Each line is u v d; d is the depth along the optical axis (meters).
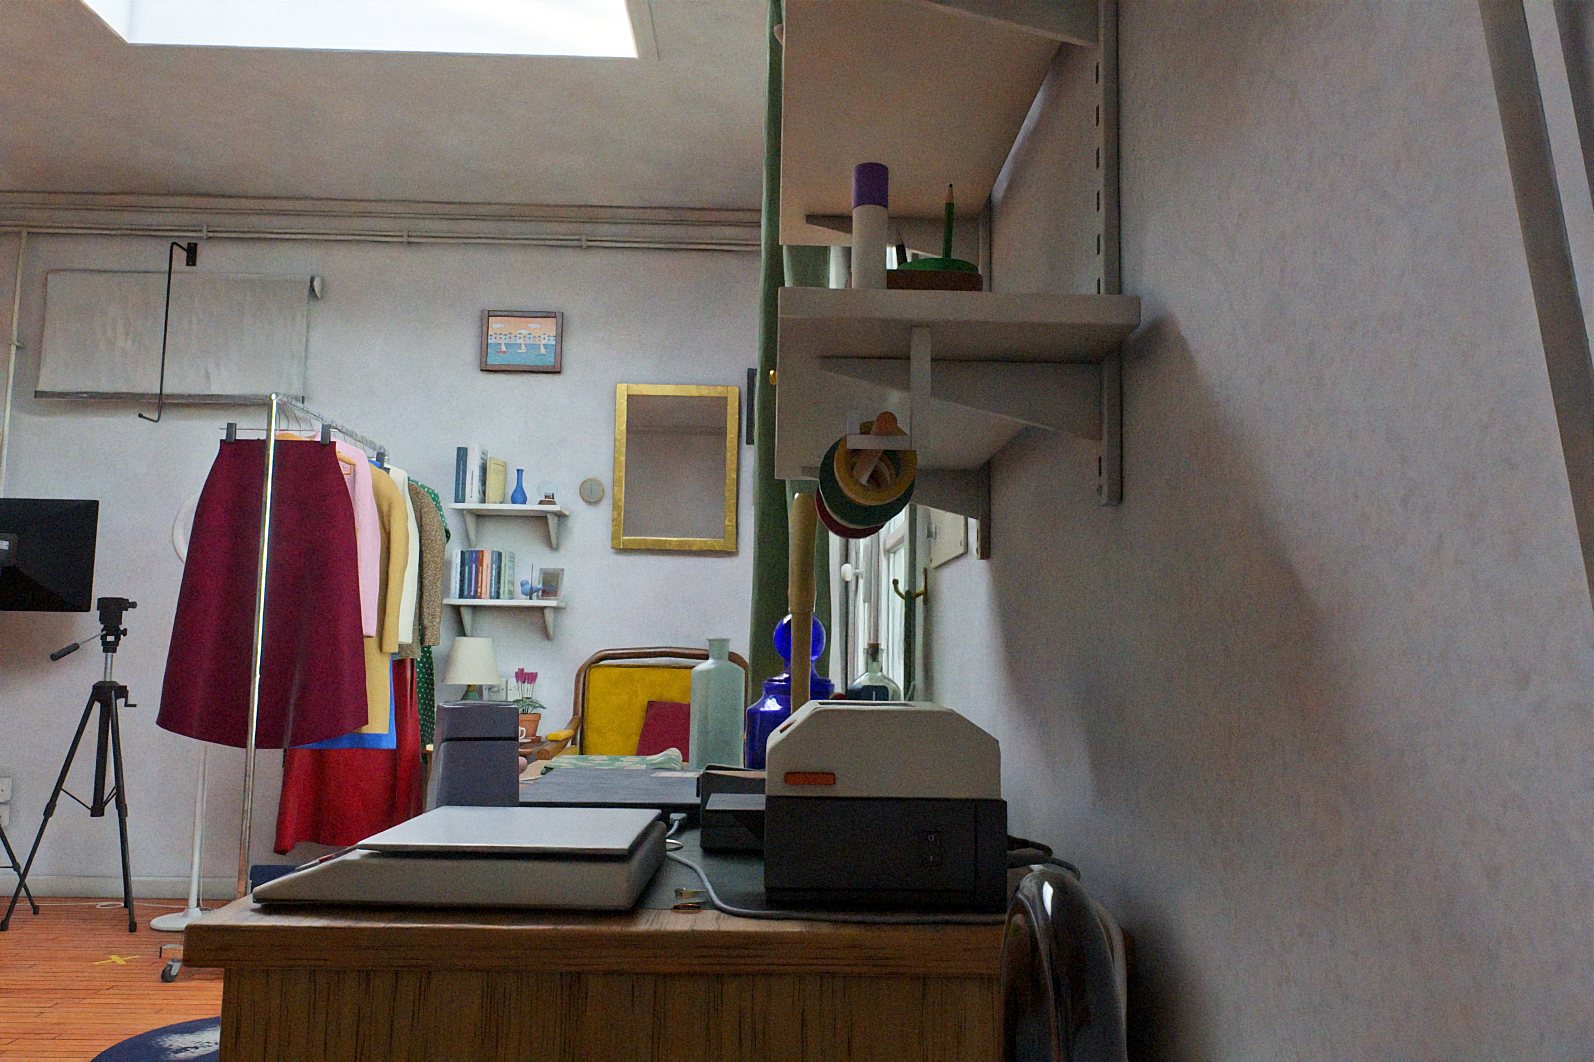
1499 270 0.398
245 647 3.387
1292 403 0.556
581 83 3.542
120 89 3.633
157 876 4.289
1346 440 0.502
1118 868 0.816
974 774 0.775
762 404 1.906
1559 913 0.362
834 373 0.836
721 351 4.529
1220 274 0.649
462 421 4.479
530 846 0.743
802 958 0.702
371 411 4.475
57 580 4.106
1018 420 0.839
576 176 4.240
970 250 1.363
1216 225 0.657
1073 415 0.836
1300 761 0.540
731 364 4.525
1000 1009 0.096
